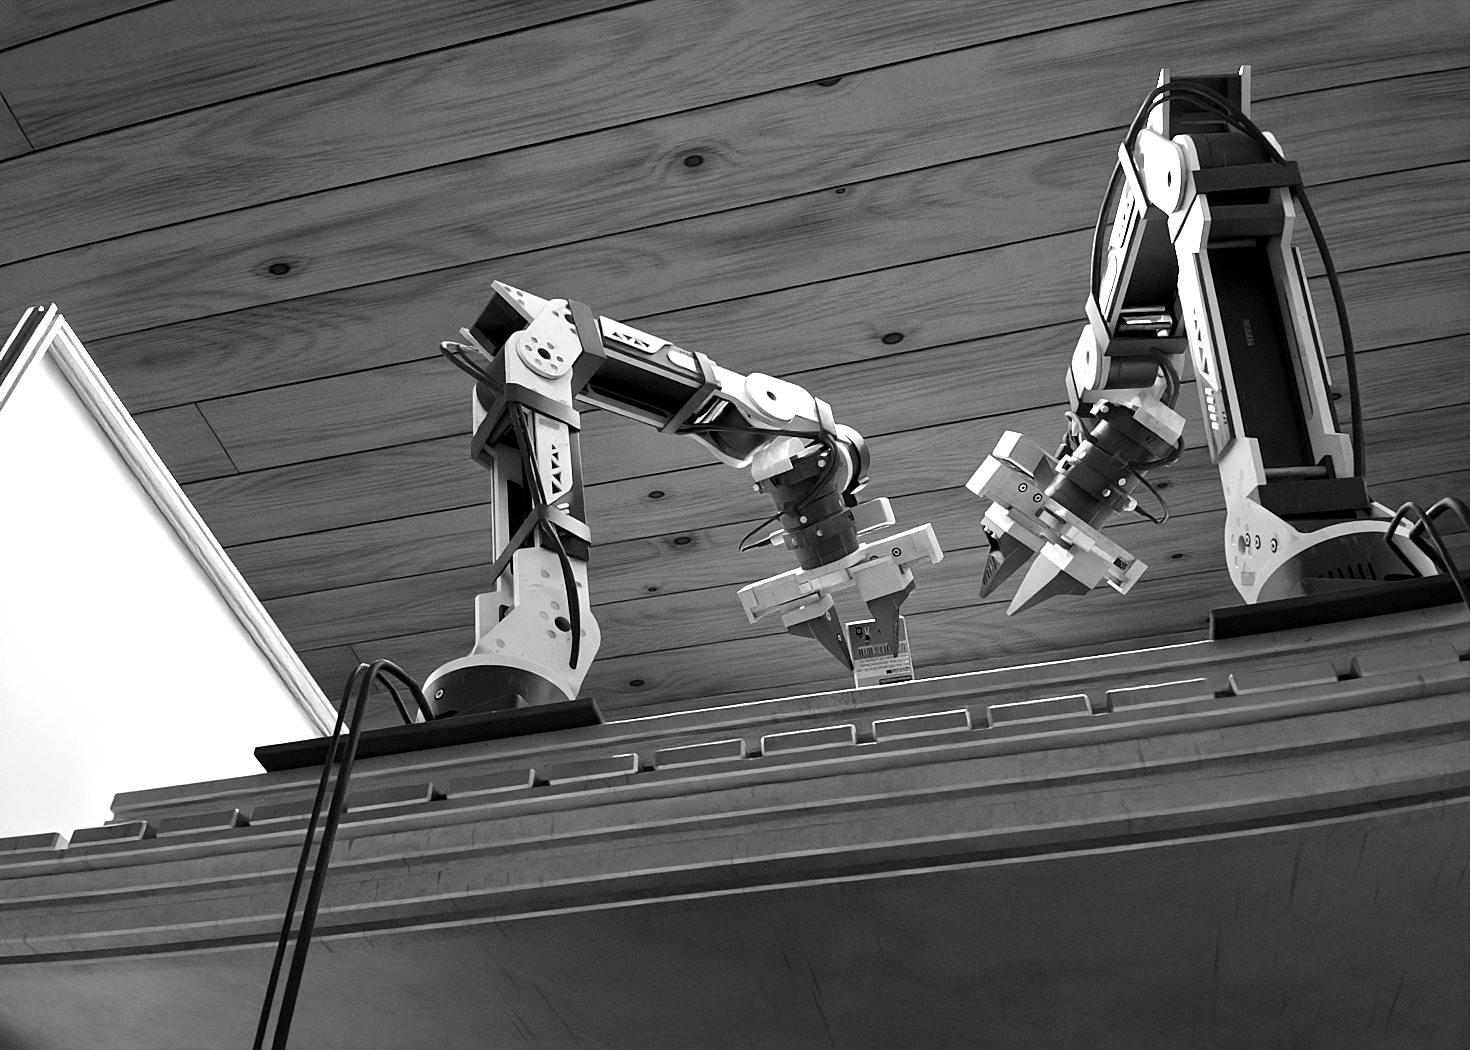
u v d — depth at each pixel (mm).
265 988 762
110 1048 830
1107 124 1756
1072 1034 785
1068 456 1104
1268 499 741
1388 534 583
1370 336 1984
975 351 2017
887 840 573
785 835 587
